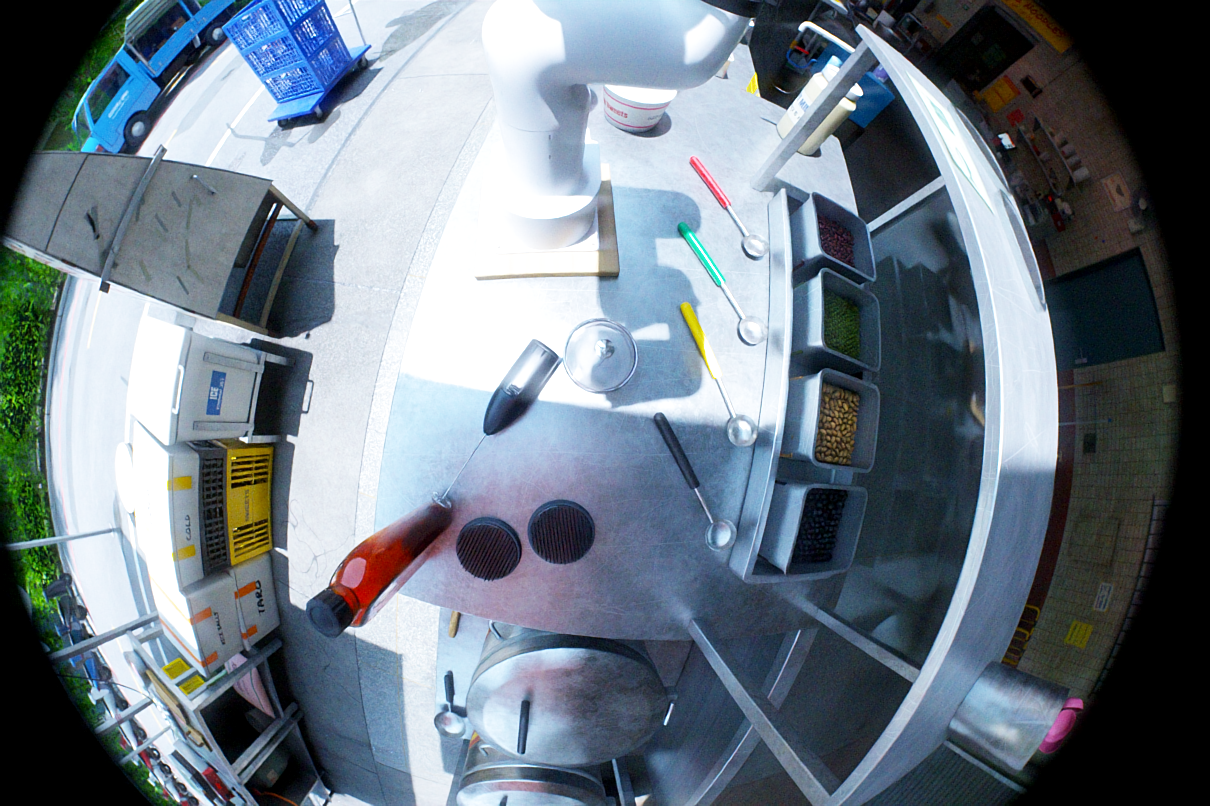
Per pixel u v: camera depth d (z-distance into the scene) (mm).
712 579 375
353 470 1132
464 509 361
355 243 1225
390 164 1279
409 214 1259
